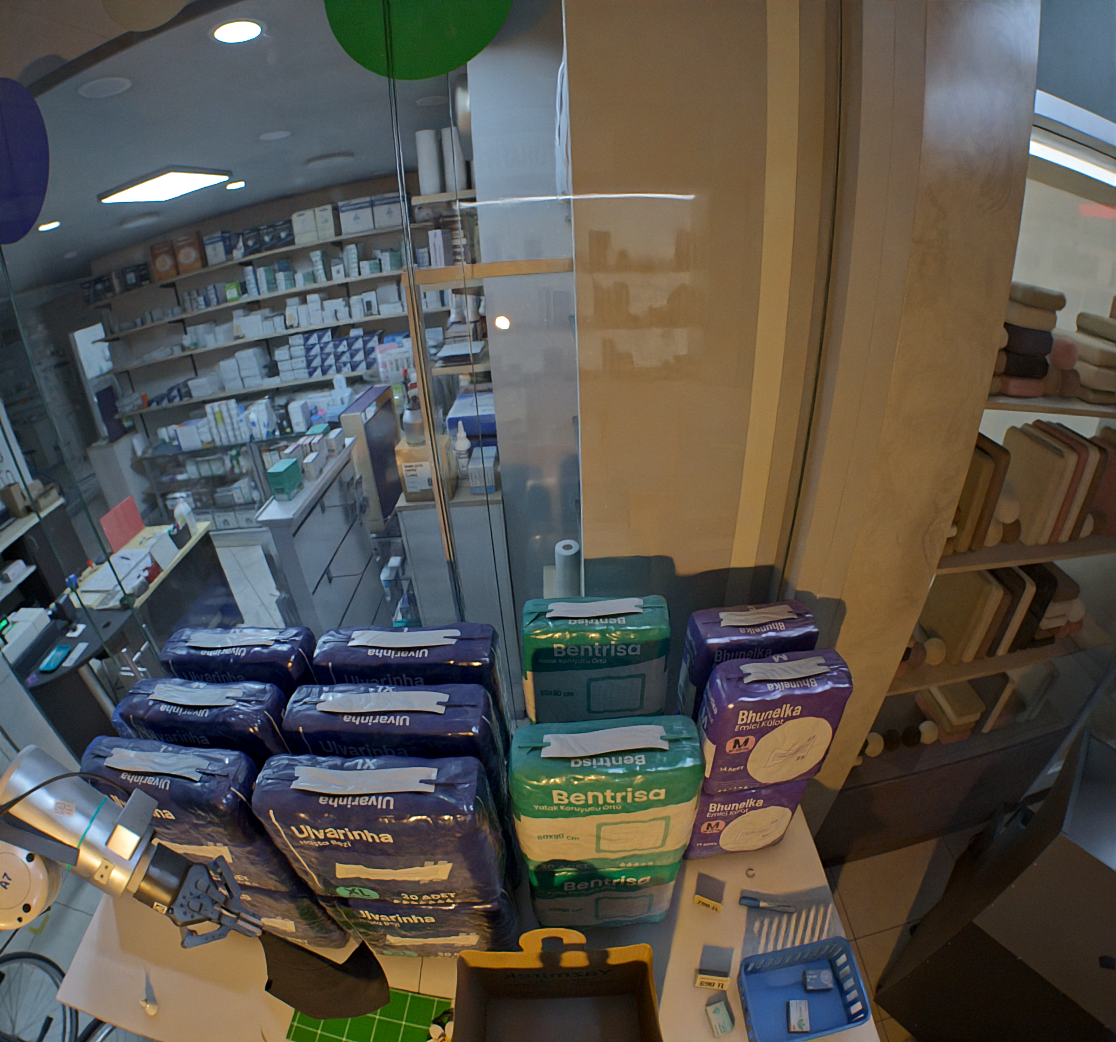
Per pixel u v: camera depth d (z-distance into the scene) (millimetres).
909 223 653
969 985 922
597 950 679
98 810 436
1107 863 612
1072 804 729
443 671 861
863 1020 653
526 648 912
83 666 1869
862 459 860
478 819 631
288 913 790
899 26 503
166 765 647
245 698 772
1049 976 721
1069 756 884
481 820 642
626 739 682
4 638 1616
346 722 744
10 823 361
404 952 861
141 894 439
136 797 491
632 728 697
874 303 721
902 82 545
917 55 521
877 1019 1230
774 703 782
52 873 386
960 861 1451
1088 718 2008
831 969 803
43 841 372
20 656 1677
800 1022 720
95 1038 1119
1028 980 769
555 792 659
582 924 902
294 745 758
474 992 746
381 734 735
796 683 796
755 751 835
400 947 840
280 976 582
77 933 1428
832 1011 735
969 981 921
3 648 1607
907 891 1579
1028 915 767
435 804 624
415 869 669
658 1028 583
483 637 889
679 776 646
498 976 746
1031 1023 760
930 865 1641
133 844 433
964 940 927
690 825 722
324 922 836
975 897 993
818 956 819
